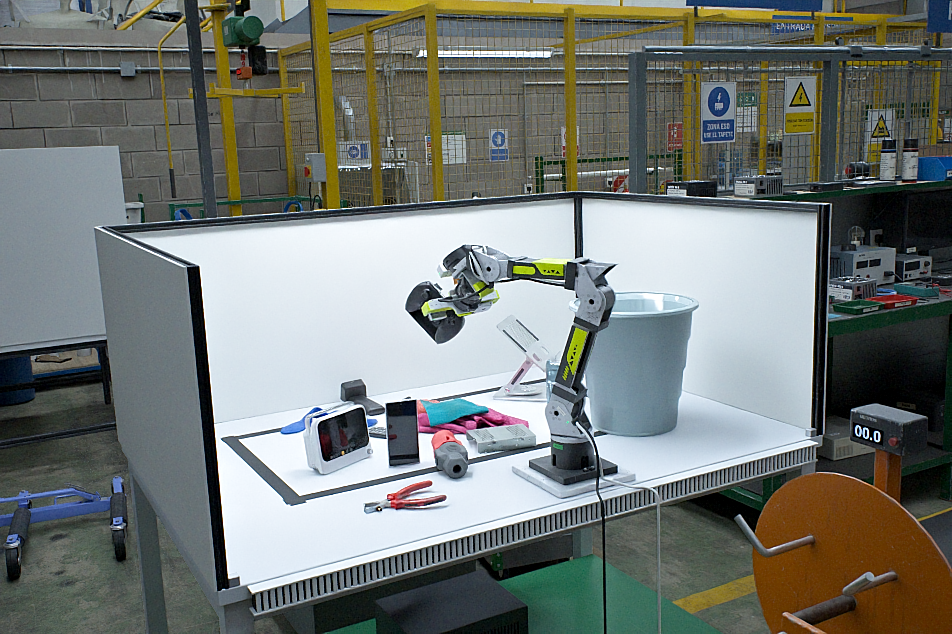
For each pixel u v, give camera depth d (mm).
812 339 2282
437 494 2003
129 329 2065
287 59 7967
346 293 2711
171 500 1864
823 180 4564
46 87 7123
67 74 7180
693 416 2474
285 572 1668
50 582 3706
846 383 4816
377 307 2764
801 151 9159
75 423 5850
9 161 4619
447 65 8687
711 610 3285
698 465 2115
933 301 3906
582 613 2822
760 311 2419
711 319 2580
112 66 7321
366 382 2782
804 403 2329
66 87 7188
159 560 2503
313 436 2133
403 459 2184
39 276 4757
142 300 1872
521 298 3002
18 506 4288
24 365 6348
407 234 2777
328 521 1884
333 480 2110
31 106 7094
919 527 1273
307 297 2656
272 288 2604
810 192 4237
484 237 2904
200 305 1523
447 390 2822
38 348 4818
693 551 3745
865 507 1346
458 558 1796
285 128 7955
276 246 2592
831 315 3694
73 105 7230
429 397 2754
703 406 2560
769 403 2431
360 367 2766
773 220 2343
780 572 1507
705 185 3897
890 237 4816
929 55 4771
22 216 4681
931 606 1273
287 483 2104
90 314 4899
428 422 2423
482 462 2188
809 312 2280
